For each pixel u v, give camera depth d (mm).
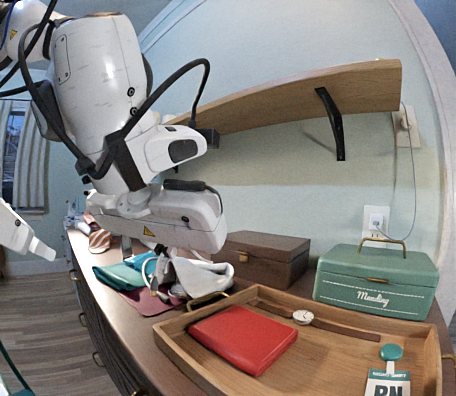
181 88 957
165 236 238
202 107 520
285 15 528
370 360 142
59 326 1014
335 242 486
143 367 161
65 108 121
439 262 268
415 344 133
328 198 500
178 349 170
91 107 123
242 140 694
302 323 242
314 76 309
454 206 250
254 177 663
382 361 133
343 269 288
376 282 245
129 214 208
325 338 207
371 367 131
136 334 219
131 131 153
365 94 322
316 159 520
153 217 224
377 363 133
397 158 367
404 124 325
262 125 620
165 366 169
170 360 180
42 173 1753
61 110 131
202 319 256
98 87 116
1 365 331
